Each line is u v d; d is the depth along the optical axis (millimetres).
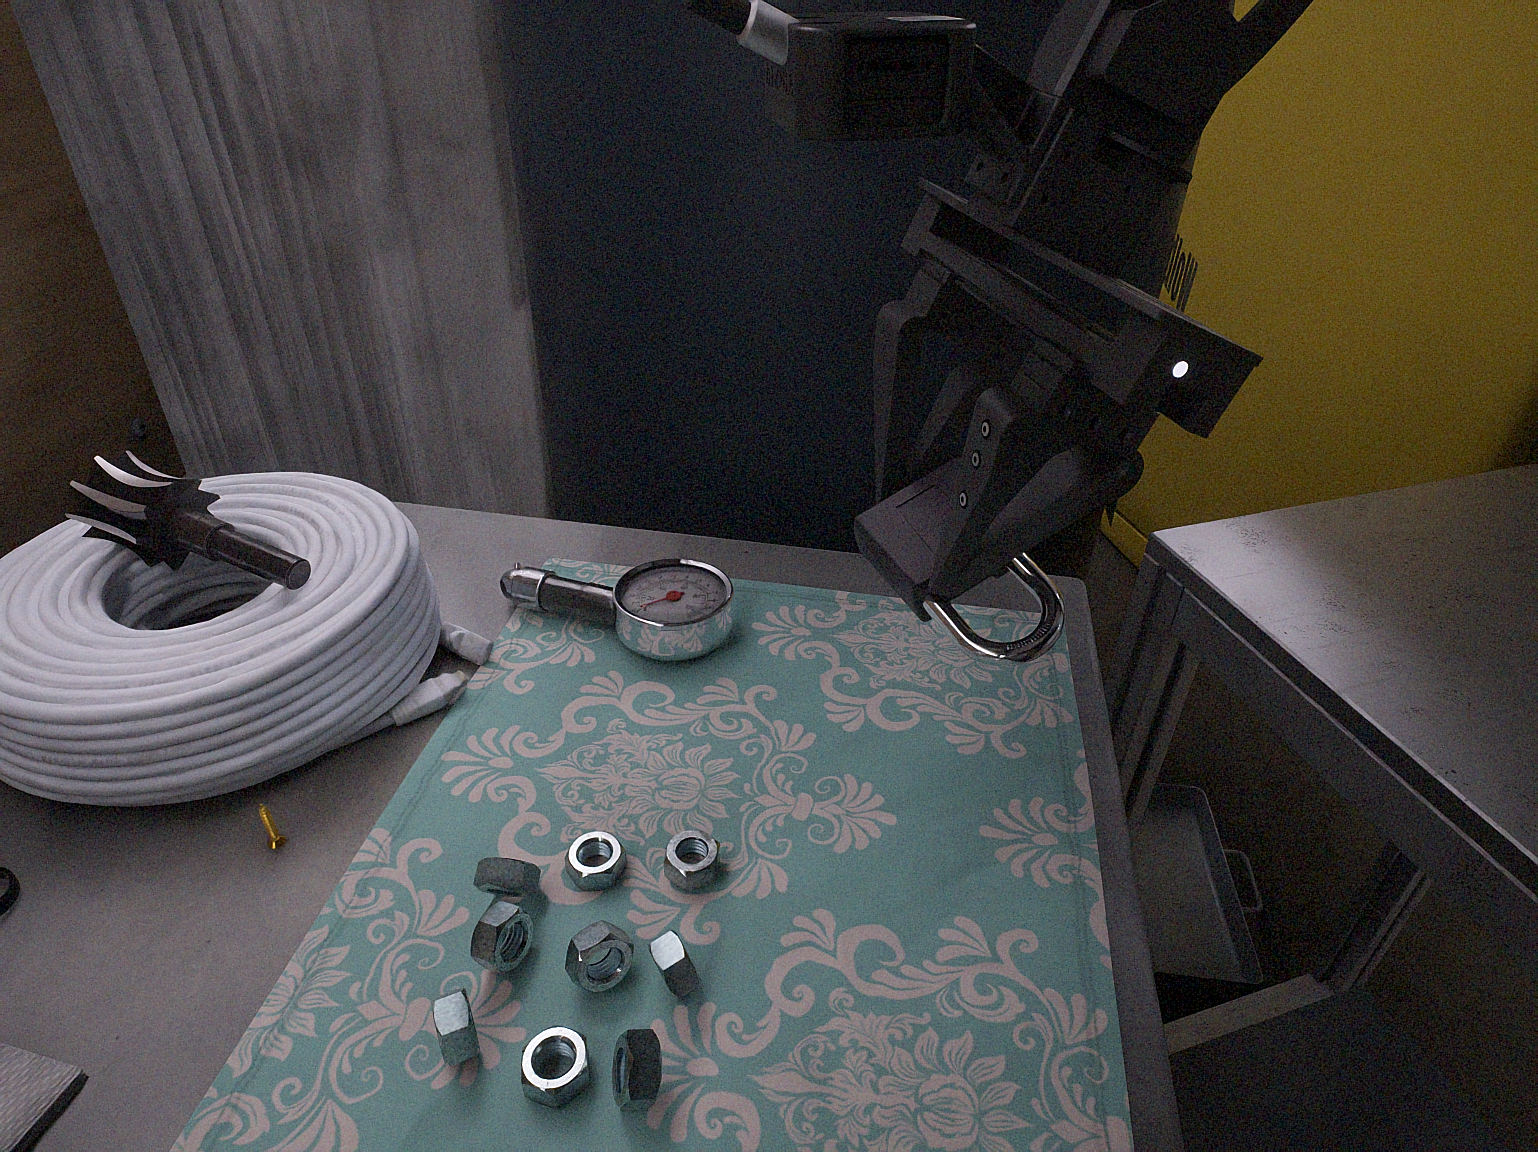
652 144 654
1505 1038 1243
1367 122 1414
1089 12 260
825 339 694
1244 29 250
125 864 333
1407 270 1379
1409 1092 930
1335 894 1418
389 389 1193
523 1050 272
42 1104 262
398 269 1183
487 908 321
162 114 797
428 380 1293
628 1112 269
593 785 366
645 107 643
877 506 351
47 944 307
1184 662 653
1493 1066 1212
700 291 695
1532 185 1200
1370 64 1398
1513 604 572
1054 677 425
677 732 390
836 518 780
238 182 893
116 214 763
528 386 1628
